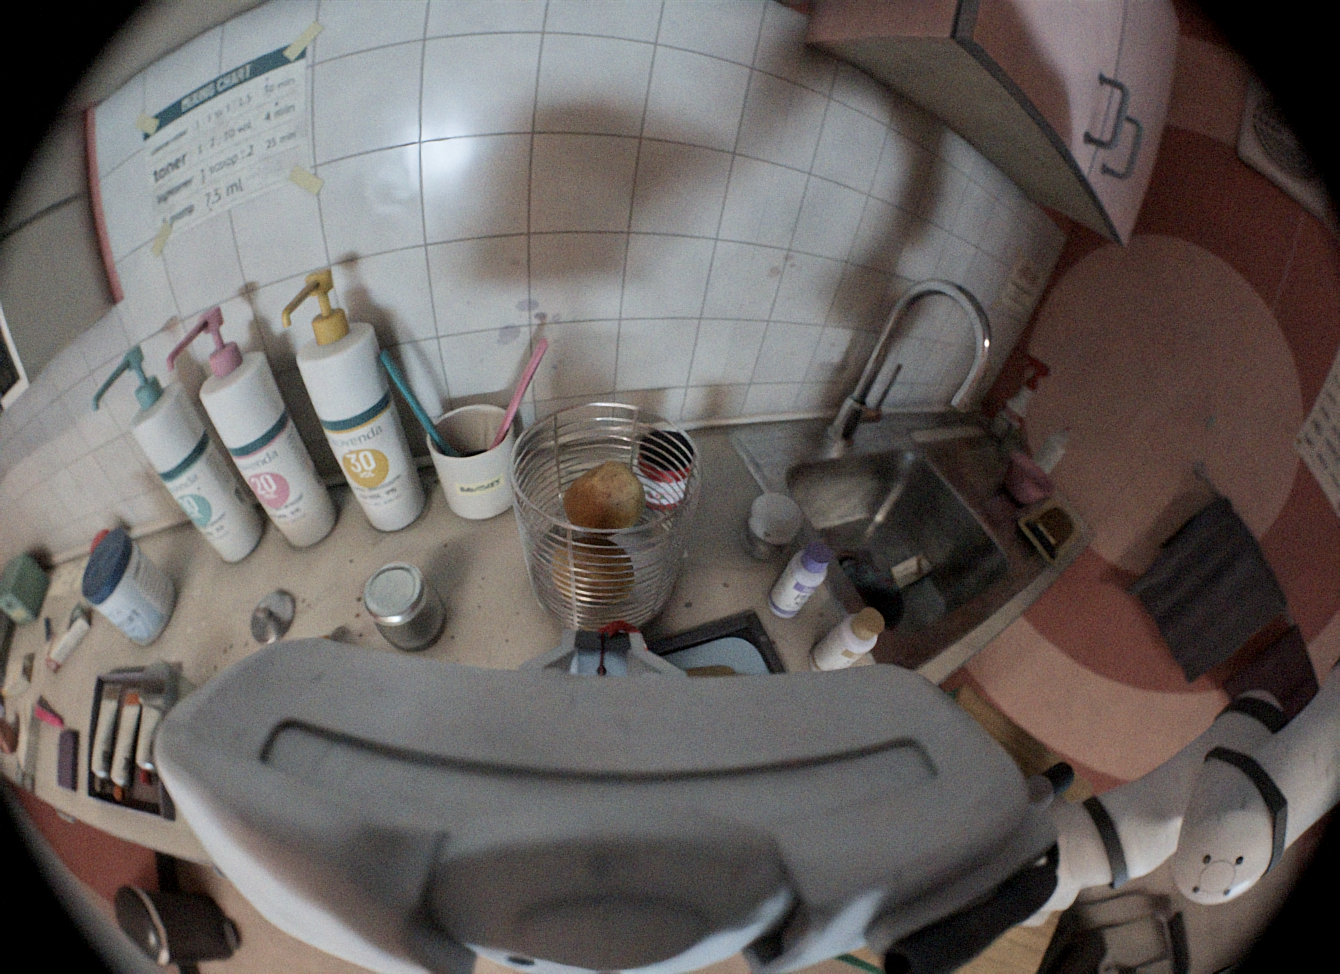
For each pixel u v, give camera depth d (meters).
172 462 0.213
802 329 0.565
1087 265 0.533
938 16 0.114
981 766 0.062
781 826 0.054
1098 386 0.607
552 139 0.279
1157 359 0.437
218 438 0.314
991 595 0.484
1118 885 0.104
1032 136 0.211
